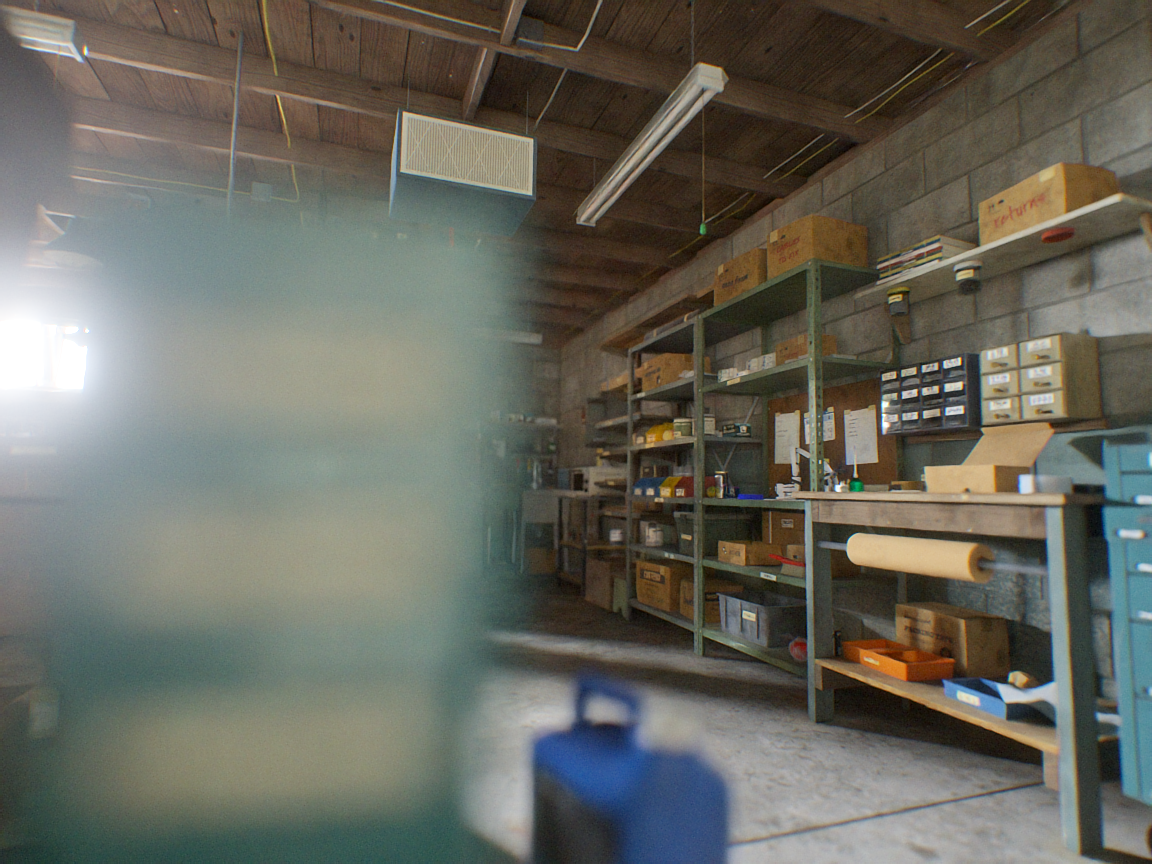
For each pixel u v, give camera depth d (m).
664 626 3.998
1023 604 2.201
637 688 2.723
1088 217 1.843
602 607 4.621
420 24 2.278
